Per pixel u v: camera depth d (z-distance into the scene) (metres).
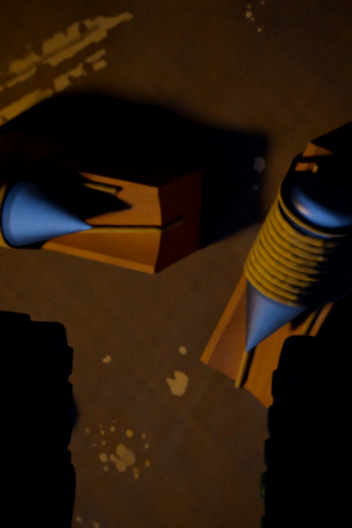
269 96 0.543
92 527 0.658
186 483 0.621
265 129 0.548
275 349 0.532
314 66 0.529
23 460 0.101
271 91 0.542
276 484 0.102
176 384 0.608
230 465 0.605
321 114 0.534
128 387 0.622
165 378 0.610
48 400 0.109
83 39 0.580
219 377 0.595
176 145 0.572
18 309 0.642
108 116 0.585
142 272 0.599
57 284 0.626
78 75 0.587
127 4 0.564
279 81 0.539
